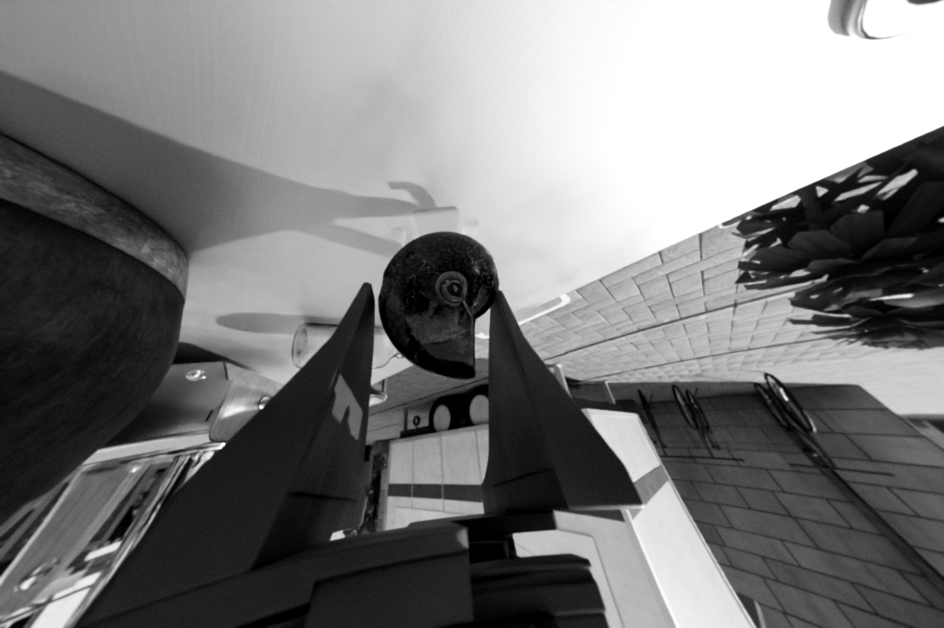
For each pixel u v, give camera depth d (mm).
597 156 107
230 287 159
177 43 75
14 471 86
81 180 102
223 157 96
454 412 3091
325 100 83
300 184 105
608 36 79
